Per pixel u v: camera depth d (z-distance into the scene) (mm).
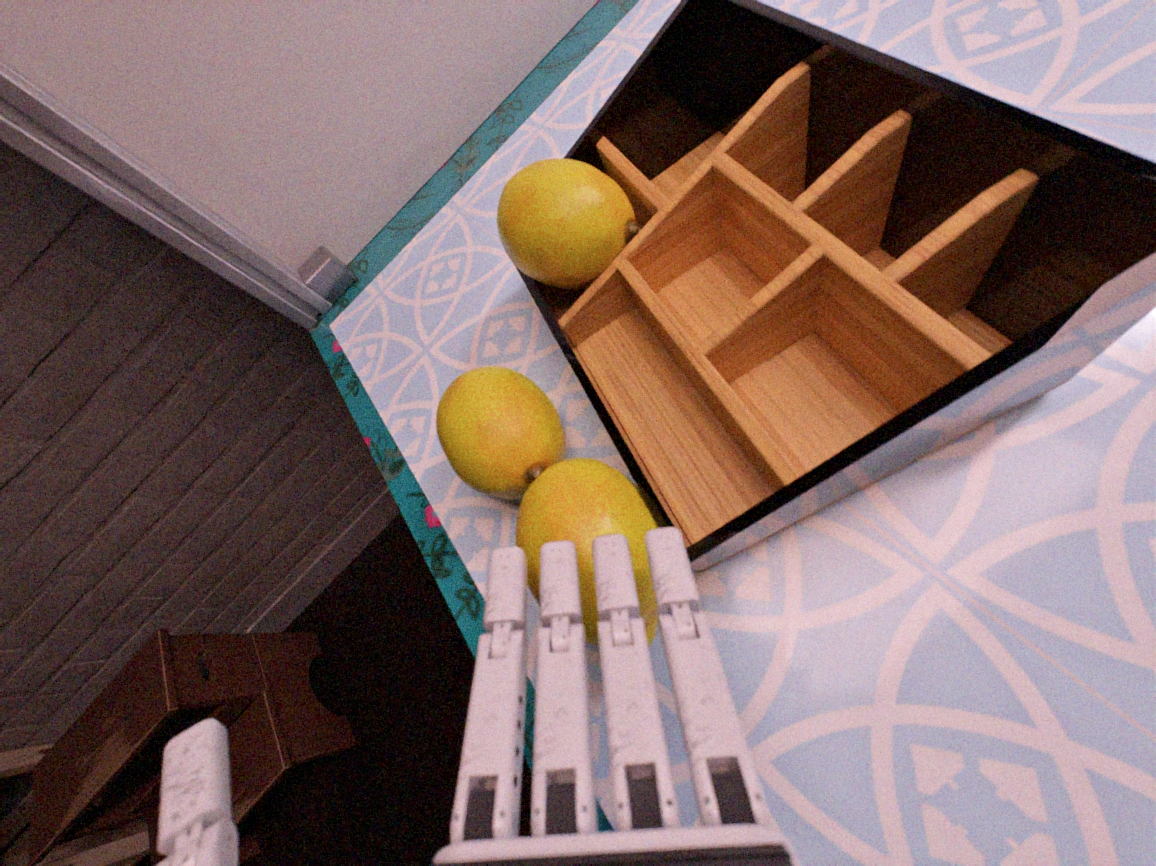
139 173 347
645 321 286
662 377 265
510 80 492
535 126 451
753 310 202
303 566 1238
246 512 1022
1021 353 135
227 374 817
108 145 333
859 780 177
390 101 442
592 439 286
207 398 823
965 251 169
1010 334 196
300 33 378
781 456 182
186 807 119
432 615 1142
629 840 93
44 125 308
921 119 176
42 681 987
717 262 279
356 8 388
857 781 177
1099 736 156
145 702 893
